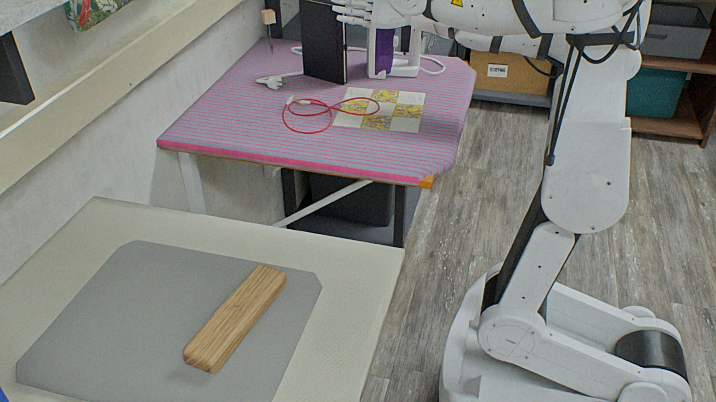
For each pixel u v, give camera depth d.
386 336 2.072
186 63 1.465
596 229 1.178
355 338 0.907
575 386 1.446
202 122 1.439
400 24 1.377
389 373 1.950
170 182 1.478
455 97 1.540
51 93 1.011
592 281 2.283
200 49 1.520
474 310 1.718
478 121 3.248
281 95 1.549
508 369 1.595
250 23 1.778
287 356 0.865
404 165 1.292
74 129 1.059
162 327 0.906
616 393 1.424
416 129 1.411
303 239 1.090
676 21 3.111
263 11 1.681
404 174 1.272
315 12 1.516
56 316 0.941
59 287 0.991
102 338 0.889
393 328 2.100
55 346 0.877
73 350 0.871
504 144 3.062
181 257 1.030
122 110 1.249
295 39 1.924
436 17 0.935
